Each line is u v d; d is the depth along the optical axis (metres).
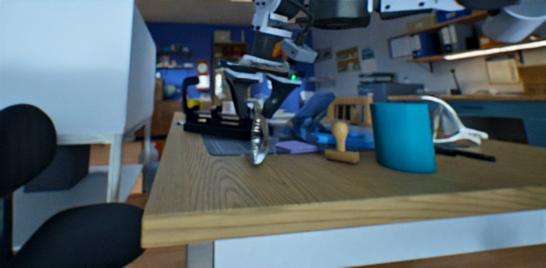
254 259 0.276
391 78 3.259
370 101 1.495
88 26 1.155
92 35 1.150
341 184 0.301
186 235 0.224
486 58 2.481
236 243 0.276
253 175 0.336
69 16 1.149
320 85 5.418
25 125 0.731
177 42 5.285
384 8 0.273
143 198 1.985
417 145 0.347
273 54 0.350
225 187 0.292
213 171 0.355
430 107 2.457
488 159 0.404
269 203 0.248
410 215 0.261
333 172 0.350
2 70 1.063
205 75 5.242
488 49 2.254
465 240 0.320
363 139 0.516
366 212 0.254
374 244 0.300
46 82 1.082
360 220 0.252
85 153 1.820
